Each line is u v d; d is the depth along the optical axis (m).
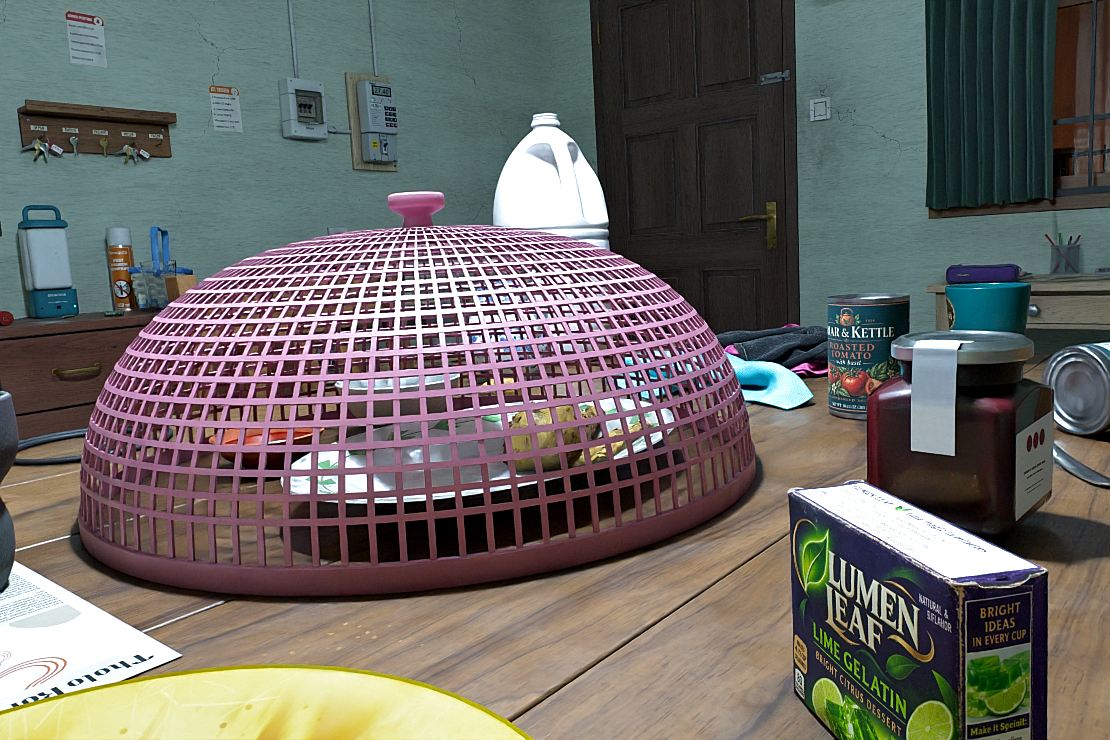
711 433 0.477
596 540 0.413
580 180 1.171
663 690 0.292
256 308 0.445
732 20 3.431
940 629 0.201
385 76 3.299
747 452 0.535
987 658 0.197
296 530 0.491
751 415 0.744
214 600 0.393
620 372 0.442
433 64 3.486
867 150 3.157
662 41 3.652
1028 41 2.699
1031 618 0.199
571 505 0.409
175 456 0.414
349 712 0.245
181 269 2.350
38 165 2.379
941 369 0.403
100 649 0.346
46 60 2.383
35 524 0.531
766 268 3.476
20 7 2.328
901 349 0.423
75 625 0.371
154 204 2.632
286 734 0.242
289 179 2.993
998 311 0.912
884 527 0.235
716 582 0.386
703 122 3.572
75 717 0.248
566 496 0.407
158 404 0.432
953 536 0.224
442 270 0.457
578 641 0.332
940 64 2.910
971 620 0.196
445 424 0.652
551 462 0.569
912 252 3.102
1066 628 0.321
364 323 0.782
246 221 2.873
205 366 0.429
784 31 3.292
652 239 3.816
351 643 0.341
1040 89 2.732
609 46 3.824
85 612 0.385
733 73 3.460
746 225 3.523
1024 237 2.860
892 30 3.042
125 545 0.433
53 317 2.290
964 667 0.197
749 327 3.569
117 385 0.475
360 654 0.331
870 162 3.156
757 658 0.311
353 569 0.386
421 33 3.430
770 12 3.318
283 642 0.345
